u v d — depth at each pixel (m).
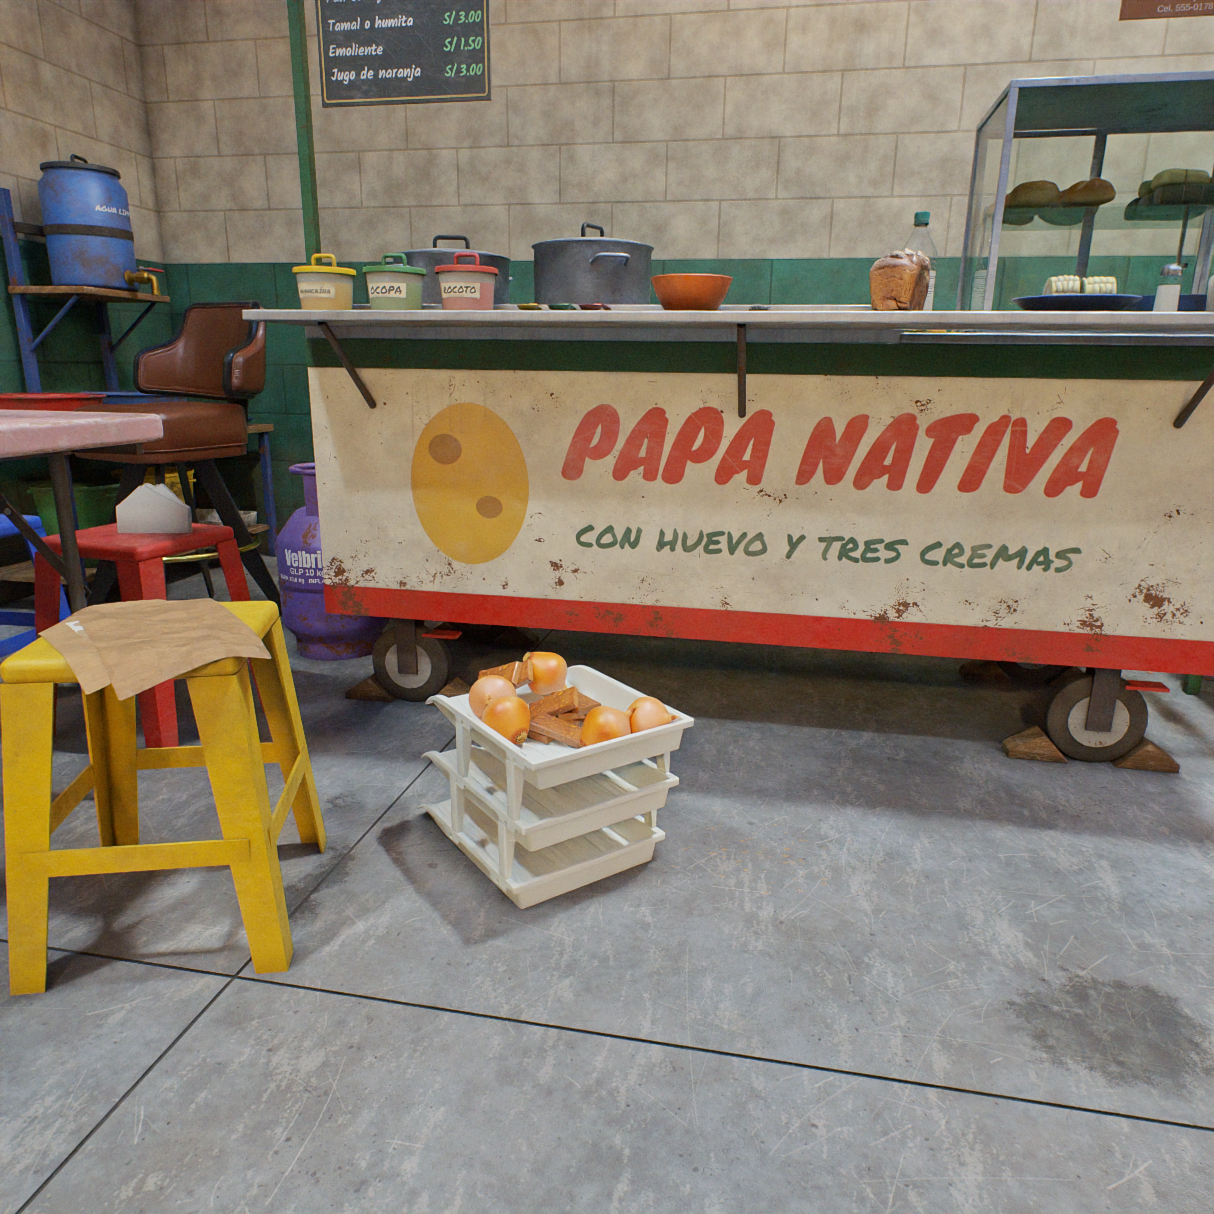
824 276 3.184
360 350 1.887
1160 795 1.751
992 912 1.362
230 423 2.606
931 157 3.021
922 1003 1.164
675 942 1.280
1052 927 1.328
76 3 3.135
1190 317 1.378
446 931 1.297
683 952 1.258
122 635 1.174
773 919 1.337
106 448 1.512
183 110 3.476
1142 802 1.721
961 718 2.127
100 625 1.217
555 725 1.395
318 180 3.445
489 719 1.349
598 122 3.195
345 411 1.933
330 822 1.601
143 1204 0.870
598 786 1.500
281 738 1.454
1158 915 1.361
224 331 2.748
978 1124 0.977
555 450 1.864
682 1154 0.935
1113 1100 1.012
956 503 1.736
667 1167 0.919
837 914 1.352
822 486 1.777
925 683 2.364
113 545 1.766
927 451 1.721
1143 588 1.710
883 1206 0.880
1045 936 1.306
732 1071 1.046
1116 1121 0.984
